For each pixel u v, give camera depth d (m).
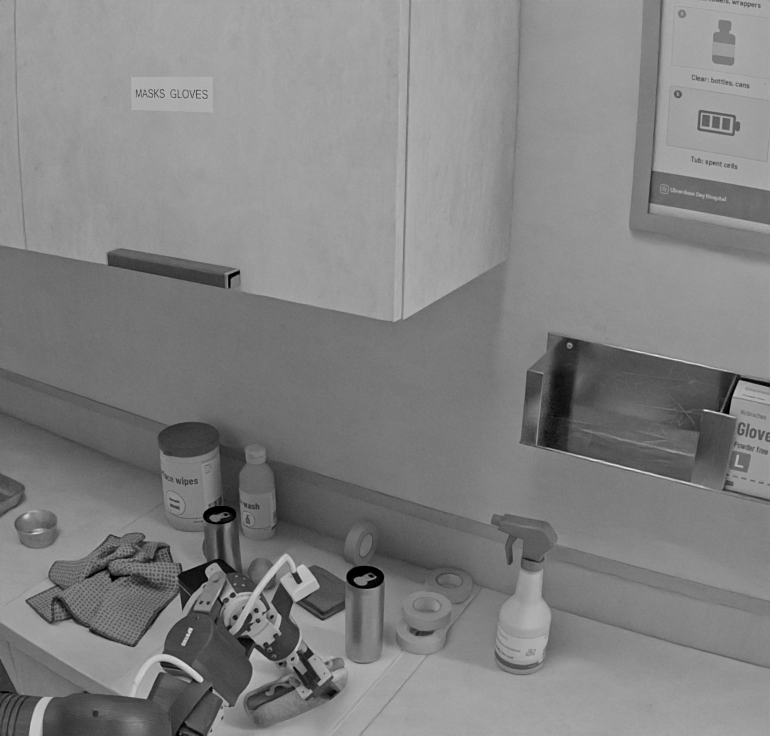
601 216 1.096
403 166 0.871
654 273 1.084
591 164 1.080
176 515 1.490
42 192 1.137
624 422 1.165
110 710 0.645
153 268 1.037
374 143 0.864
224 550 1.297
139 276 1.543
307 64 0.872
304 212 0.932
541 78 1.074
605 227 1.098
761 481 1.016
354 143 0.875
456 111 0.948
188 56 0.943
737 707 1.089
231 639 0.972
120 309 1.596
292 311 1.394
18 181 1.157
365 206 0.893
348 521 1.476
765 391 1.024
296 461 1.491
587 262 1.126
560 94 1.069
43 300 1.709
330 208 0.914
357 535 1.385
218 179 0.976
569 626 1.277
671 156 1.019
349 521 1.475
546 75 1.069
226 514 1.312
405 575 1.401
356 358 1.360
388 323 1.311
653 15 0.964
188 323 1.517
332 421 1.424
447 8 0.880
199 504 1.481
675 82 0.985
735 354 1.061
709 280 1.049
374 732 1.073
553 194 1.119
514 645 1.159
